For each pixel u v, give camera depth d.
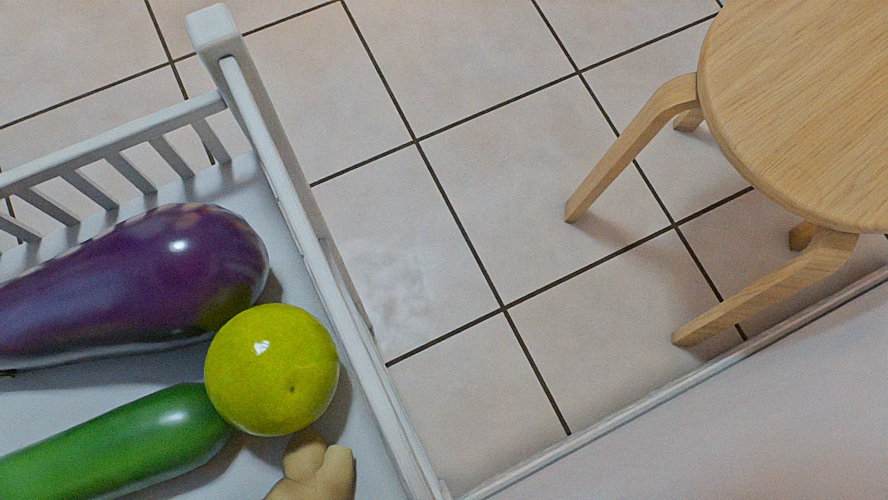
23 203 1.036
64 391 0.336
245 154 0.382
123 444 0.292
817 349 0.680
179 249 0.291
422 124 1.109
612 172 0.859
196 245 0.293
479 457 0.943
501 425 0.958
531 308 1.015
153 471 0.297
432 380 0.975
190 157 1.073
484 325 1.004
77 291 0.295
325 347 0.301
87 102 1.097
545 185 1.082
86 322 0.295
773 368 0.705
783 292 0.733
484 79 1.141
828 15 0.664
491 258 1.038
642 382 0.986
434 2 1.188
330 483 0.309
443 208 1.062
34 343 0.303
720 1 1.215
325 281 0.253
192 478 0.326
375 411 0.239
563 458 0.851
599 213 1.070
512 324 1.007
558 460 0.857
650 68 1.162
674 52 1.175
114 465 0.291
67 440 0.295
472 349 0.992
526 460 0.915
